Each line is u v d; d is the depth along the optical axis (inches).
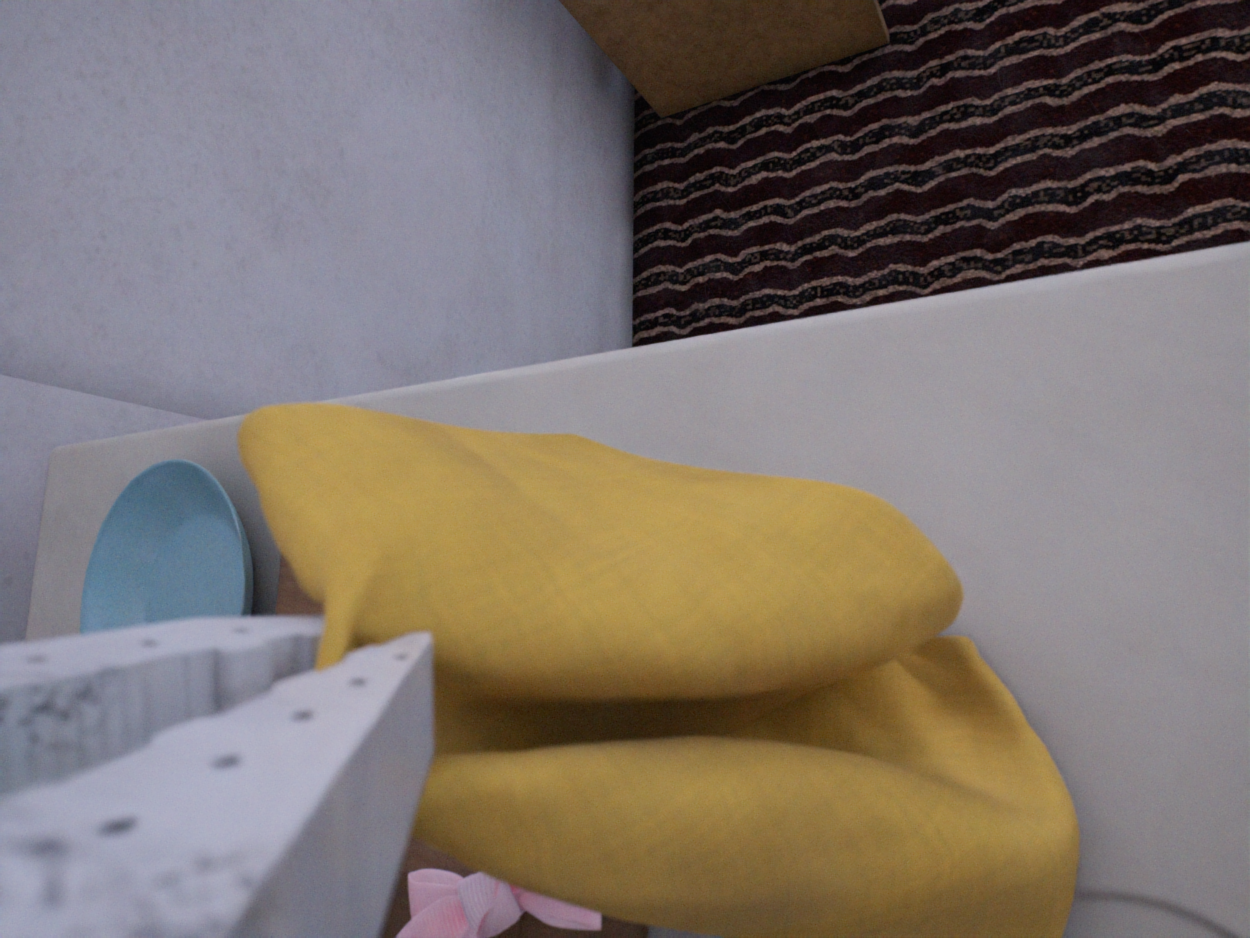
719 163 48.66
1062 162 38.90
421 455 4.85
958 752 7.42
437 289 34.78
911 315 8.54
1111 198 37.58
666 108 50.31
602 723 6.27
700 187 49.08
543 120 43.04
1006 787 6.95
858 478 8.57
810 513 5.54
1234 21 36.15
